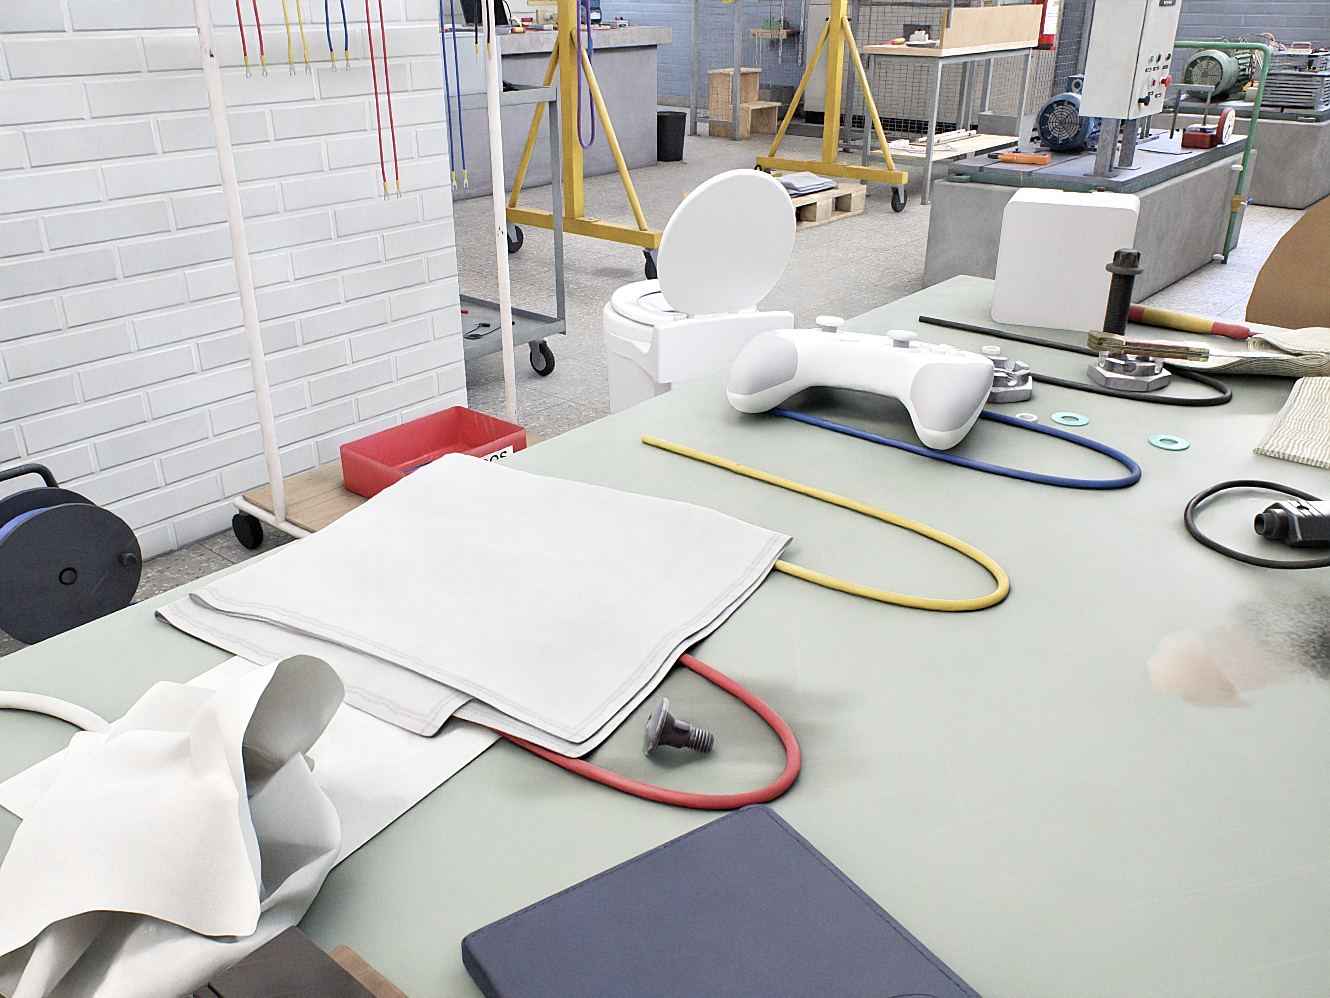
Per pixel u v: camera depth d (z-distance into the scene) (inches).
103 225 86.18
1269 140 239.65
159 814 12.68
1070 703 17.12
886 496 23.90
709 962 12.09
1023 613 19.52
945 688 17.47
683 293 101.52
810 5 365.60
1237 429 27.43
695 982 11.85
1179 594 20.13
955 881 13.76
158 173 88.30
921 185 268.84
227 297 95.49
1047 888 13.66
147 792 13.59
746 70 345.18
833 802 15.06
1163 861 14.08
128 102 85.19
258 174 94.67
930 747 16.13
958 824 14.68
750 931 12.48
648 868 13.35
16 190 80.95
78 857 12.05
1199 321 34.50
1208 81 247.08
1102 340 30.66
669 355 101.47
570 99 180.13
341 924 13.13
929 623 19.22
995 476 24.86
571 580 19.93
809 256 201.16
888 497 23.85
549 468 25.24
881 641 18.70
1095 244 33.84
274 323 99.56
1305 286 50.51
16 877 12.21
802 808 14.95
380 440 99.88
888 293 177.80
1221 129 181.14
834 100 237.43
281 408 102.42
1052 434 26.97
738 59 332.08
